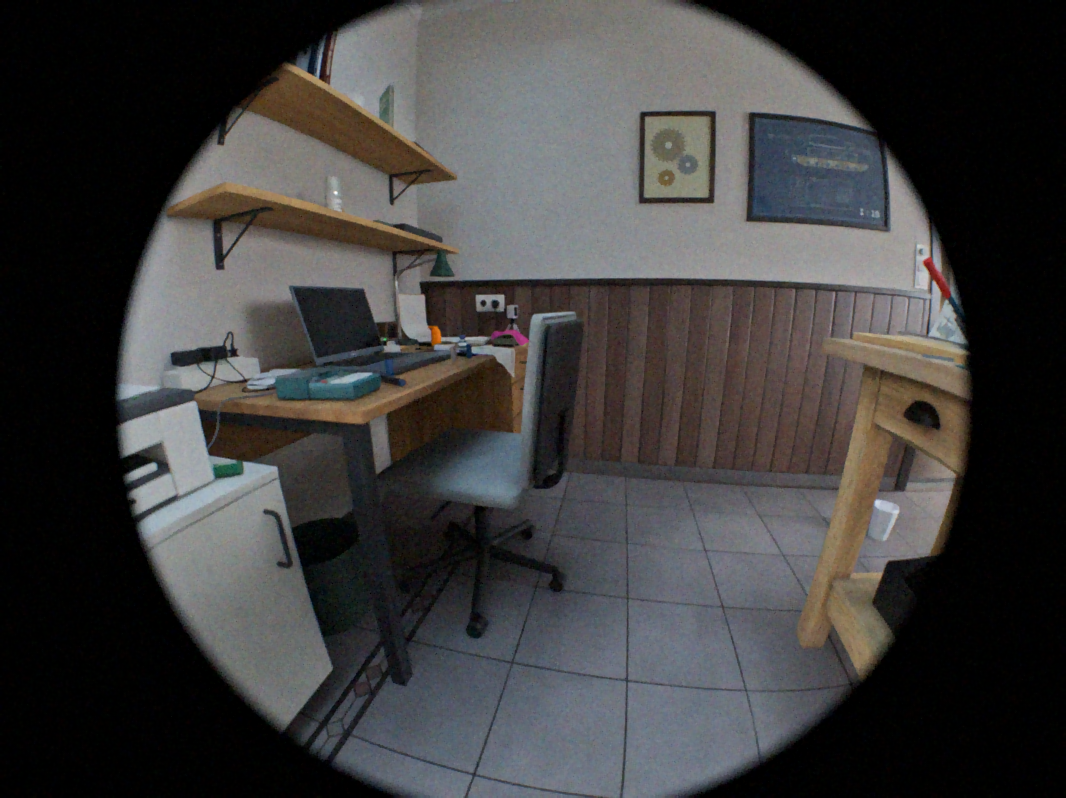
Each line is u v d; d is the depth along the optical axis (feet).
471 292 6.403
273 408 2.178
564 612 3.617
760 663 2.906
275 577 2.157
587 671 2.954
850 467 2.663
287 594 2.245
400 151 4.495
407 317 6.037
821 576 2.895
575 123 5.428
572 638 3.301
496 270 6.244
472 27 5.281
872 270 5.069
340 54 3.895
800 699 2.485
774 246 5.311
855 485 2.577
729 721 2.418
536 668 2.987
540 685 2.827
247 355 3.370
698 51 4.786
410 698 2.663
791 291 5.399
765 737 2.219
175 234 2.492
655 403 6.244
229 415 2.433
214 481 1.959
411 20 5.170
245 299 3.295
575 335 3.452
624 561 4.381
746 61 4.676
